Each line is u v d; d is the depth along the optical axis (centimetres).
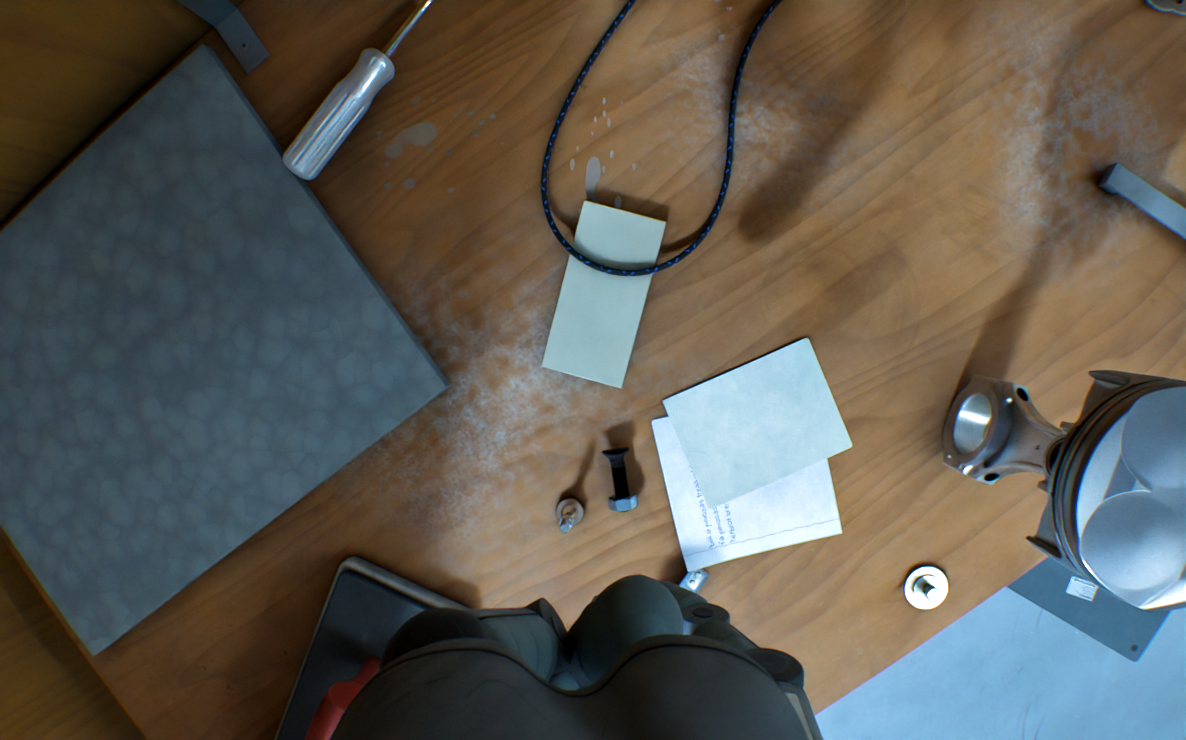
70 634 42.3
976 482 38.6
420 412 39.9
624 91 38.0
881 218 37.8
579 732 9.4
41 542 40.6
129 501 40.1
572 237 38.8
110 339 39.4
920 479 38.8
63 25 31.8
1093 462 21.4
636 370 39.1
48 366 39.7
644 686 9.8
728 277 38.5
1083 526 21.7
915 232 37.8
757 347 38.7
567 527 36.1
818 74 37.4
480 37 38.2
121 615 40.7
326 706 33.5
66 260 39.2
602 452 38.3
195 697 42.1
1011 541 38.7
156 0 34.6
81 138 39.5
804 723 15.4
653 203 38.4
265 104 39.1
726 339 38.7
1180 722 118.9
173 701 42.2
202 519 39.9
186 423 39.5
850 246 38.0
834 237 38.0
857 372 38.5
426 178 38.9
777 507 39.2
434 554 40.5
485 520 40.2
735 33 37.5
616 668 10.6
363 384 38.8
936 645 120.1
